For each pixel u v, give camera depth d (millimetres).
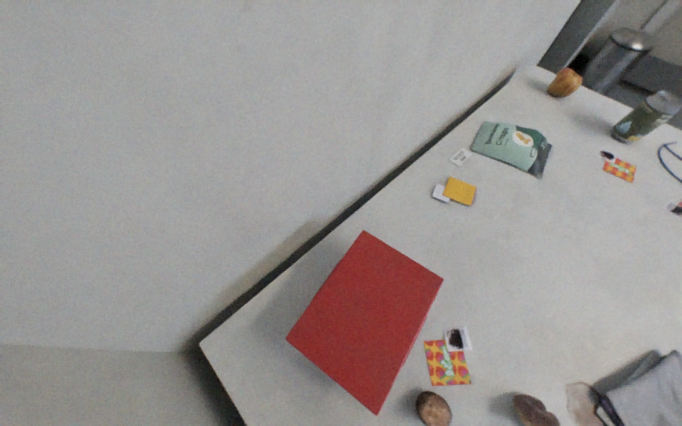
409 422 388
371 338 381
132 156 201
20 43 129
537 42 855
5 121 143
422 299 409
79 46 144
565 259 517
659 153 655
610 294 483
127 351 361
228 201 310
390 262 439
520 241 536
